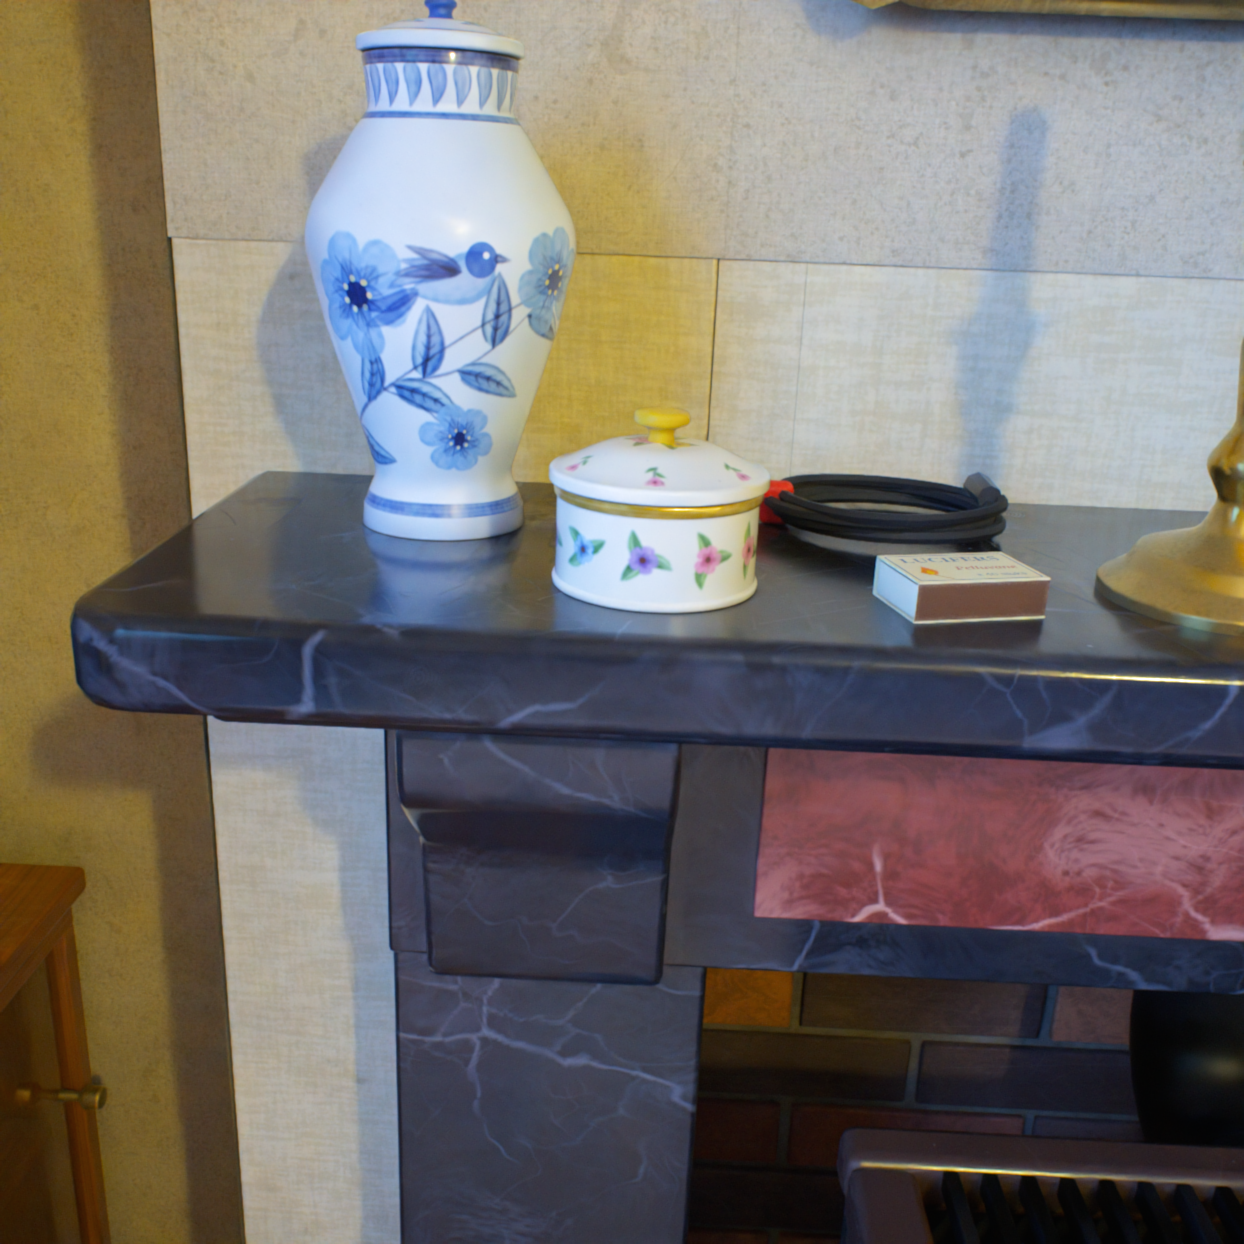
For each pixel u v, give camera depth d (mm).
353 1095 826
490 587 495
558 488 485
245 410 681
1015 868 627
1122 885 629
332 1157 843
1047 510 659
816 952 652
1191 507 681
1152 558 502
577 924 614
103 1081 1294
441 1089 700
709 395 672
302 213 646
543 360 557
